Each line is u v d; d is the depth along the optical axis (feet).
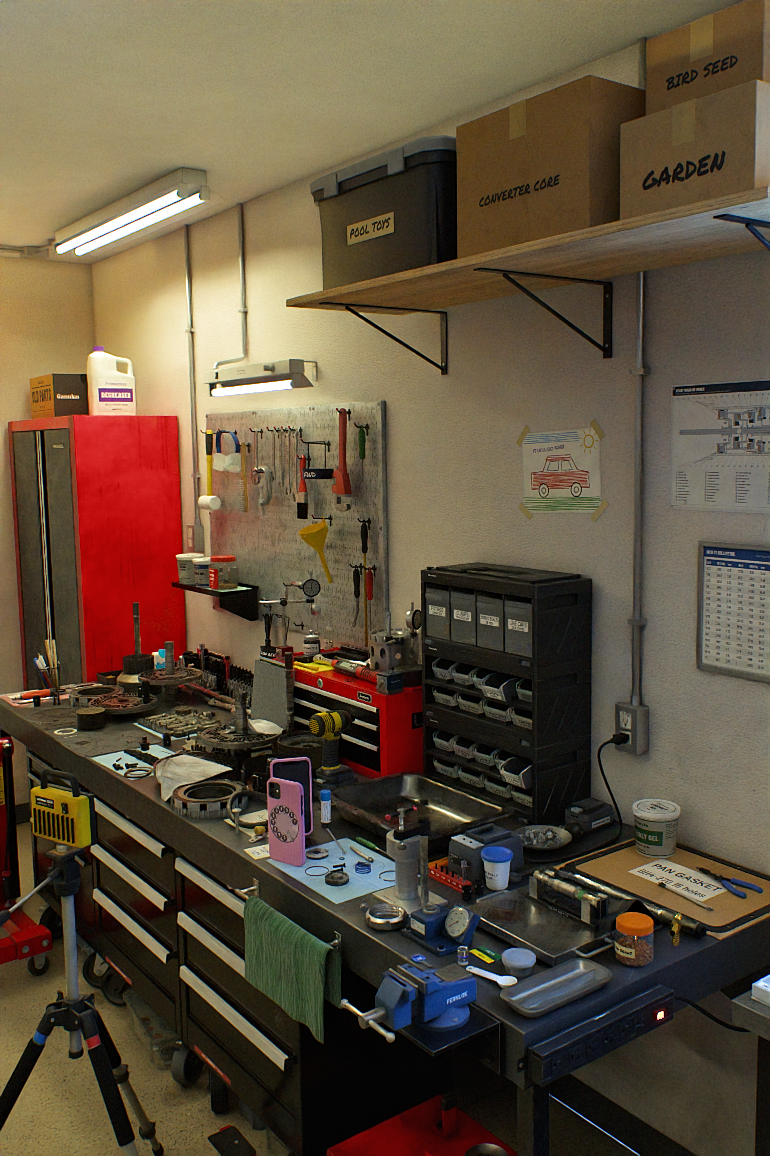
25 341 16.498
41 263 16.540
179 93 8.903
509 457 9.485
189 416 14.615
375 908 7.061
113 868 10.649
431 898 7.262
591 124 6.673
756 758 7.652
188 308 14.225
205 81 8.623
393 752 9.794
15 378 16.456
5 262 16.216
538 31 7.696
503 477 9.571
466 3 7.185
